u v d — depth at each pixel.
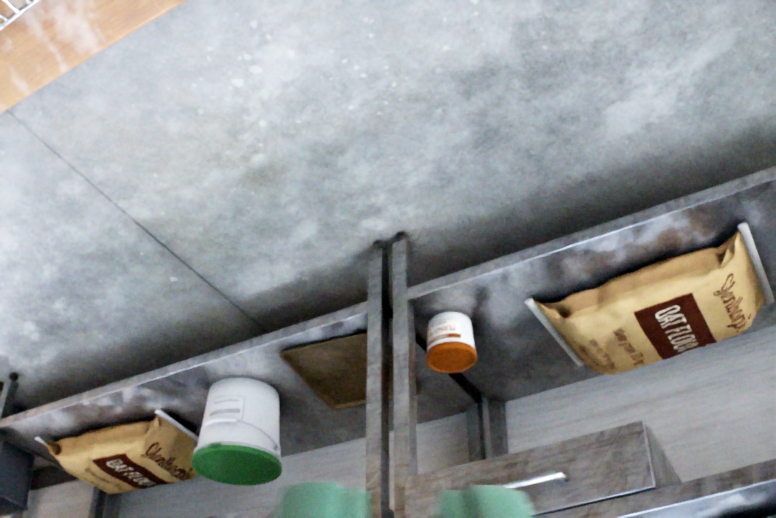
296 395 2.385
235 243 2.185
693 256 1.830
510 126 1.860
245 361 2.231
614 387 2.326
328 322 2.090
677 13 1.602
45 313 2.446
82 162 1.927
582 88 1.768
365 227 2.139
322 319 2.107
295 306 2.421
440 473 1.641
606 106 1.810
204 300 2.393
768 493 1.344
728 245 1.798
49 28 0.572
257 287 2.344
